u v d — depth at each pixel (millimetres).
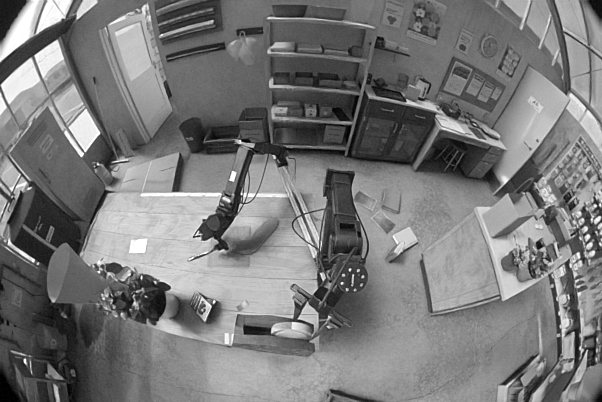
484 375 940
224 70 1682
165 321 630
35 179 667
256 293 754
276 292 763
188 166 2118
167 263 776
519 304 1305
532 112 1255
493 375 909
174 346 1102
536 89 1062
